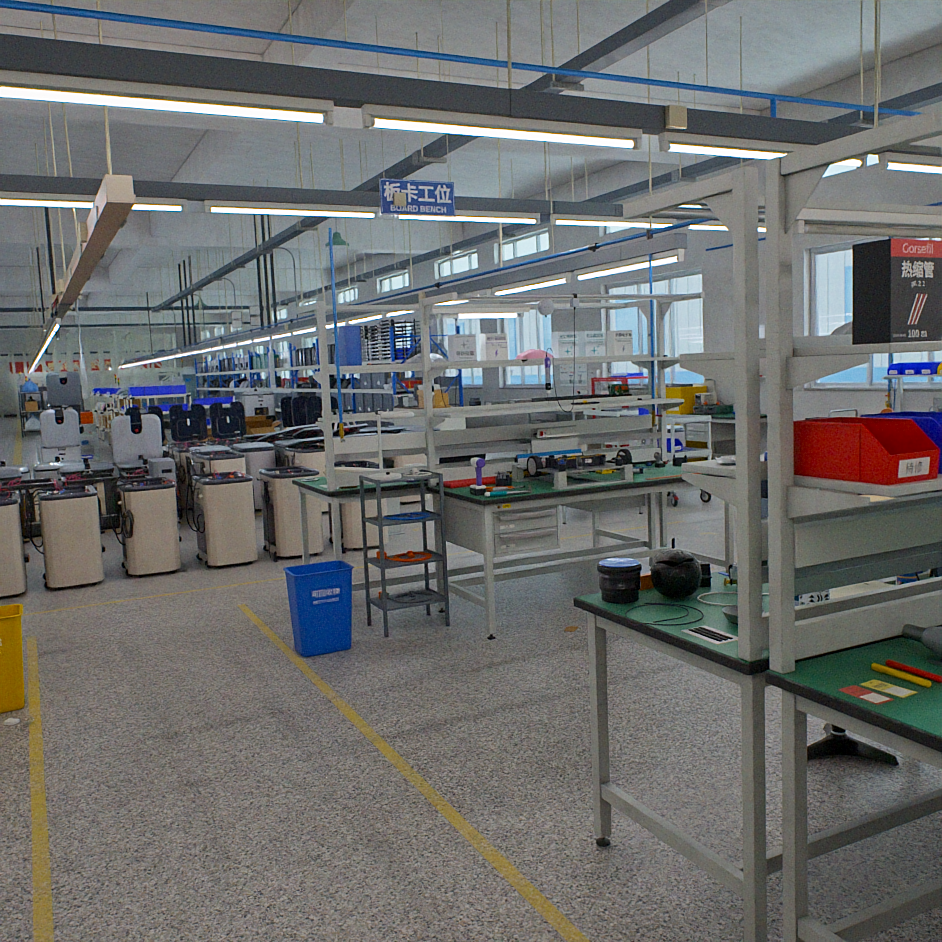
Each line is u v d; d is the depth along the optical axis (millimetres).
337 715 3982
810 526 2024
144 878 2744
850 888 2538
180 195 6015
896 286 1768
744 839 2212
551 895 2566
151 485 7073
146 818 3120
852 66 9557
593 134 3774
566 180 14883
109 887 2703
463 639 5015
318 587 4795
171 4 7233
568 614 5424
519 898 2558
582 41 8466
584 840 2853
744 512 2088
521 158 13158
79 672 4729
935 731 1690
